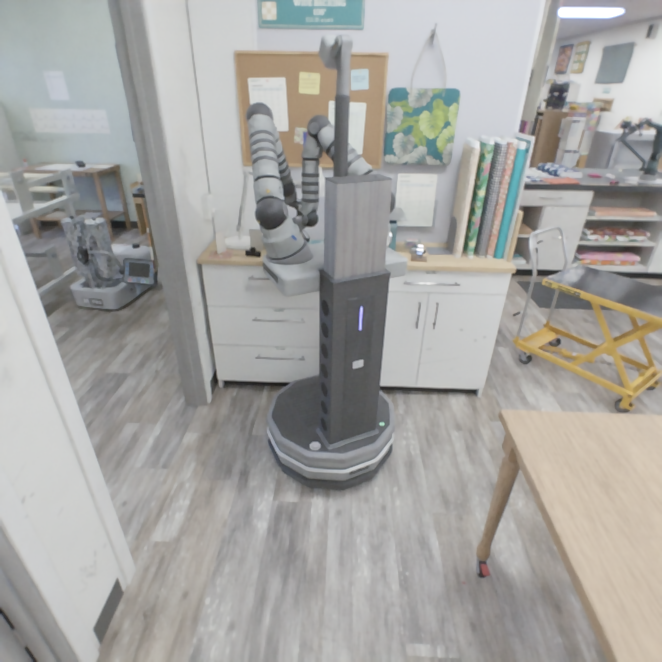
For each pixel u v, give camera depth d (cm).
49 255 348.8
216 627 148.2
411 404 254.7
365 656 141.3
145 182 188.9
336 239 142.8
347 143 146.0
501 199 211.8
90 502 134.8
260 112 159.1
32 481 108.7
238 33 204.0
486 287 223.4
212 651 141.9
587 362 297.1
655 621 81.5
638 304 232.7
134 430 232.0
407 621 150.7
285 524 183.5
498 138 208.6
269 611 152.9
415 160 224.5
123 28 161.0
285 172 186.1
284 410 208.5
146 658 139.8
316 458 183.9
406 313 232.8
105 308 351.2
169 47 182.9
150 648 142.3
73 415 122.8
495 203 213.6
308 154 178.0
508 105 214.6
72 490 125.4
